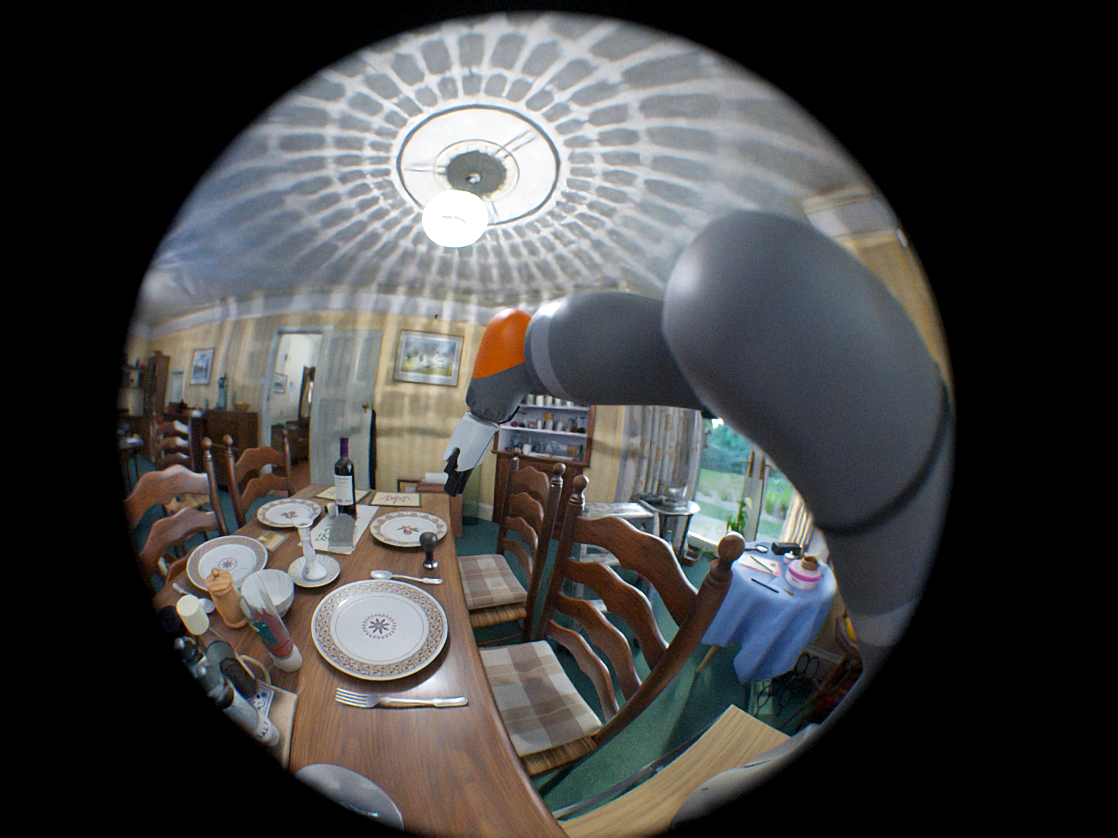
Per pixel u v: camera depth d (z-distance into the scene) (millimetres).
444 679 210
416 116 317
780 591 403
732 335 61
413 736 93
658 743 254
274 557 296
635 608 331
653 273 1676
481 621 638
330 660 145
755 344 54
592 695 586
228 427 1109
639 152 561
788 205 371
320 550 420
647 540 362
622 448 2037
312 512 569
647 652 256
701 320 73
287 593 216
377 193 805
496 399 403
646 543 362
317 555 377
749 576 555
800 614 279
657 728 334
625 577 1601
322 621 210
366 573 414
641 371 196
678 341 92
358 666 164
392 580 398
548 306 243
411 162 637
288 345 2600
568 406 2408
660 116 285
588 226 1277
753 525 1442
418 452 2455
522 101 329
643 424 1993
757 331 51
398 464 2371
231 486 303
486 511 2612
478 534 2219
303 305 1704
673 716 370
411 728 104
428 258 1703
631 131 436
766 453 74
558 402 2440
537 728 227
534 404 2609
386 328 2205
